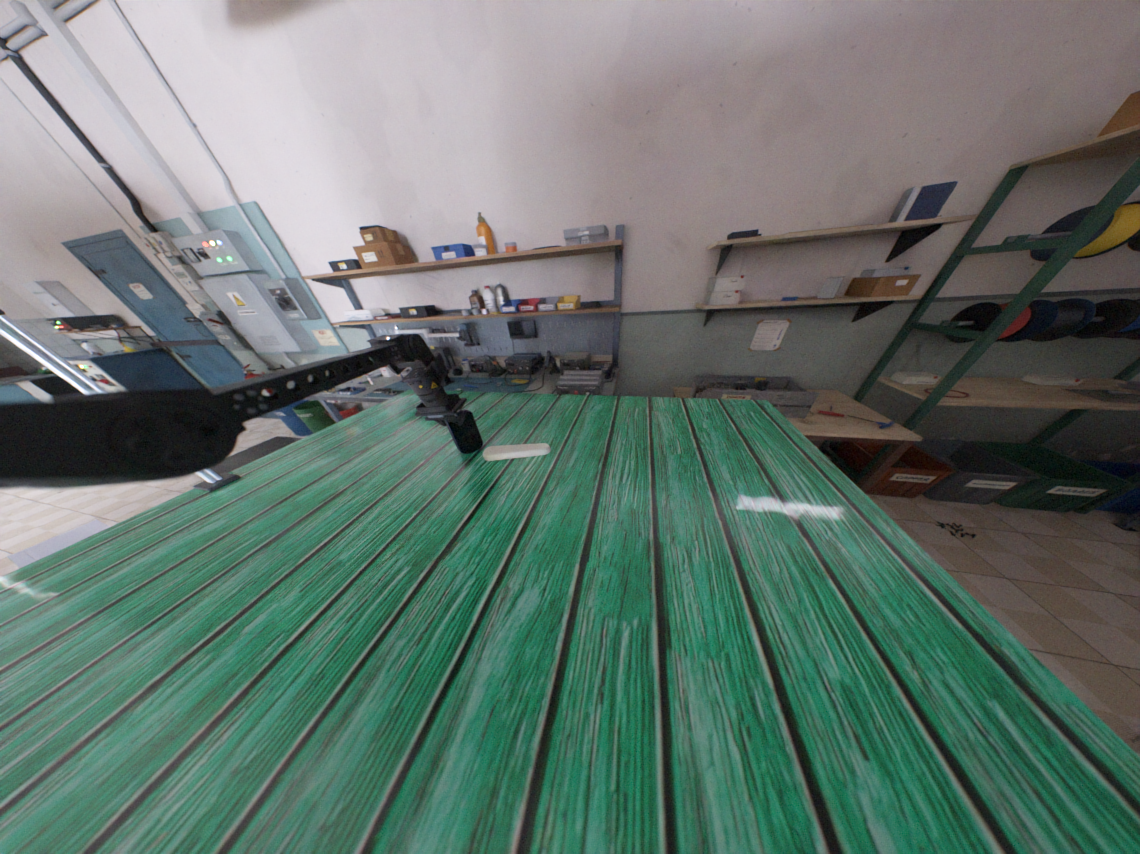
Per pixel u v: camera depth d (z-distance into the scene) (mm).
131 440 151
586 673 296
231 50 1258
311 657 327
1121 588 1031
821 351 1482
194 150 1564
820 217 1166
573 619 345
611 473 607
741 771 231
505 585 391
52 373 2787
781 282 1334
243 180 1607
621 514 497
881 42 887
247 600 397
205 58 1297
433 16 1062
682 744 247
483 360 1779
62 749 270
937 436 1624
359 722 274
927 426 1601
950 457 1598
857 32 885
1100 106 870
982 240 1103
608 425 815
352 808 227
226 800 235
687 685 282
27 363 2887
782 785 223
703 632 323
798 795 219
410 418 963
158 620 379
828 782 223
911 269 1202
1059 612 975
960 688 267
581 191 1290
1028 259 1107
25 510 1930
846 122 999
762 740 245
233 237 1767
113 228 2032
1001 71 871
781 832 205
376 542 477
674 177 1190
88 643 358
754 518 469
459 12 1042
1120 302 989
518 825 215
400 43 1126
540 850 205
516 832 212
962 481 1351
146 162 1624
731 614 338
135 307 2536
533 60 1074
